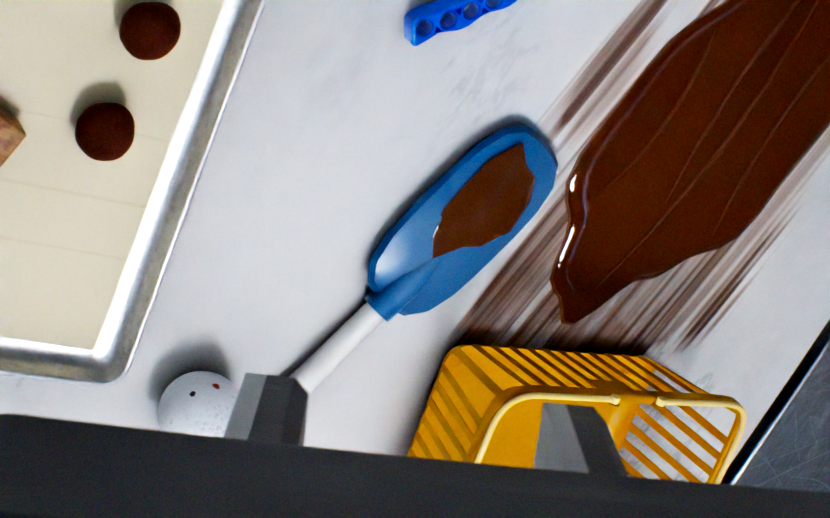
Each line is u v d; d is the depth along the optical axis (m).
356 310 0.827
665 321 0.931
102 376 0.762
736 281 0.942
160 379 0.793
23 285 0.729
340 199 0.791
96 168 0.718
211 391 0.772
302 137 0.764
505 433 0.912
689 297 0.930
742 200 0.912
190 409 0.767
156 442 0.163
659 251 0.901
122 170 0.724
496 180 0.808
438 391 0.854
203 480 0.156
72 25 0.680
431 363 0.867
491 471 0.165
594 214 0.866
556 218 0.857
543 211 0.852
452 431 0.833
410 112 0.785
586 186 0.854
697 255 0.918
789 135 0.905
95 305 0.751
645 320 0.924
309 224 0.790
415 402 0.875
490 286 0.859
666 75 0.843
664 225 0.893
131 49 0.679
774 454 1.038
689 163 0.879
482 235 0.821
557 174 0.844
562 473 0.166
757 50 0.863
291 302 0.807
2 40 0.669
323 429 0.855
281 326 0.811
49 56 0.682
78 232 0.729
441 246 0.813
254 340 0.808
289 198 0.777
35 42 0.676
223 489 0.154
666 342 0.941
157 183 0.736
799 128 0.906
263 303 0.799
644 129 0.854
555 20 0.797
